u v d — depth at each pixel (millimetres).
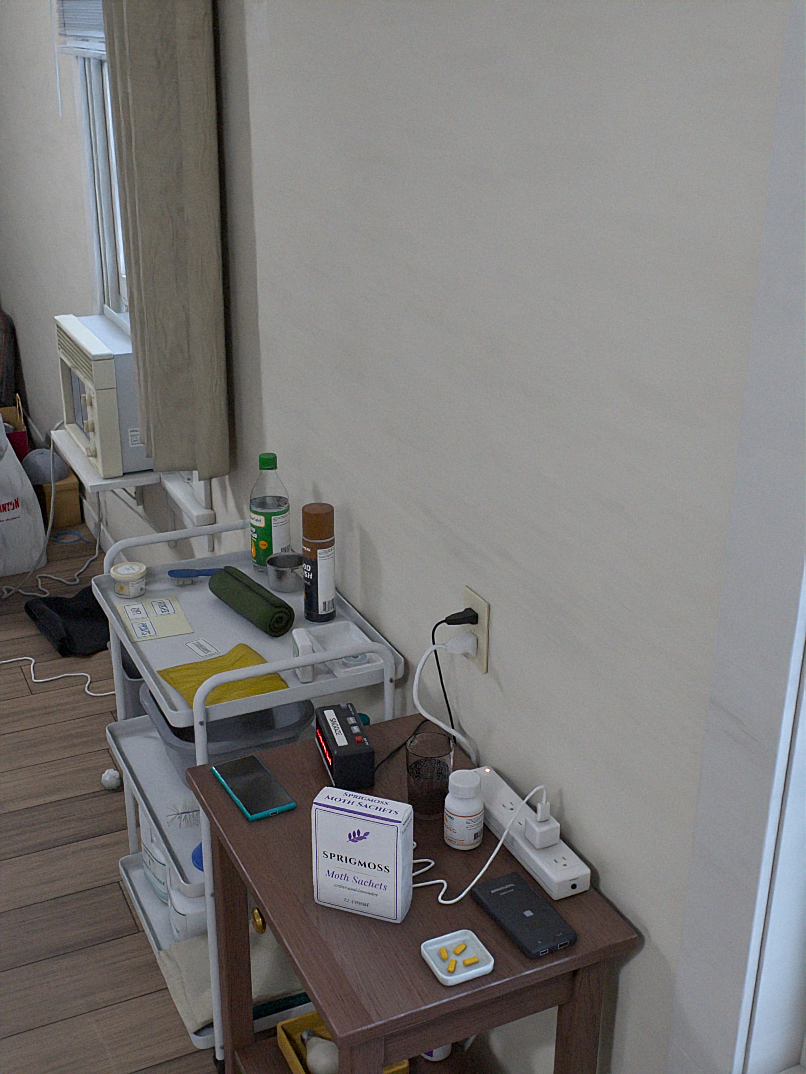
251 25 2316
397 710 2210
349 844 1549
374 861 1545
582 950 1527
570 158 1457
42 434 5297
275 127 2289
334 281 2155
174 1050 2303
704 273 1275
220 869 1902
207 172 2509
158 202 2550
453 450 1849
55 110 4005
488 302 1685
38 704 3441
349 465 2228
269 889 1631
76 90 3607
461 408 1805
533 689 1745
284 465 2547
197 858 2151
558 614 1650
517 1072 1998
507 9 1527
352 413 2177
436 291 1817
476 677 1902
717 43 1204
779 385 1176
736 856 1354
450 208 1738
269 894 1621
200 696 1924
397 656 2123
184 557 3421
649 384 1389
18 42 4382
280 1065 2011
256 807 1781
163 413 2721
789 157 1117
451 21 1653
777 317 1164
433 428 1898
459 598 1911
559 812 1734
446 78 1690
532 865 1647
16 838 2887
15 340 5558
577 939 1545
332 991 1462
